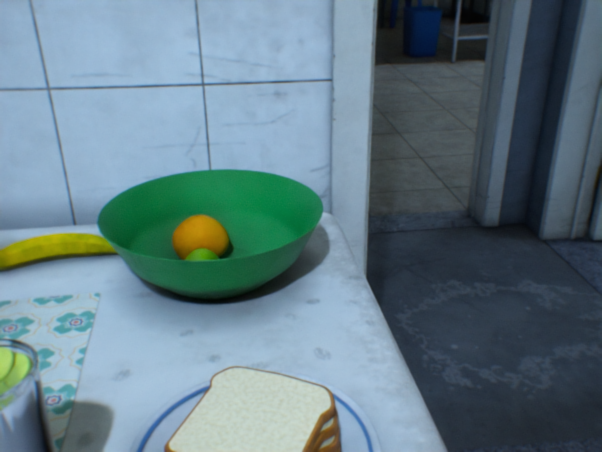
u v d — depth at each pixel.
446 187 2.903
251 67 0.914
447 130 3.640
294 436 0.494
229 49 0.899
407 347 1.850
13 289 0.789
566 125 2.248
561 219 2.410
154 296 0.771
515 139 2.410
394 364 0.654
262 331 0.705
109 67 0.887
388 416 0.589
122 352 0.675
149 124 0.928
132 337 0.698
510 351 1.837
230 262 0.670
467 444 1.526
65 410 0.600
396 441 0.562
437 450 0.553
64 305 0.754
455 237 2.463
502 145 2.400
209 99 0.924
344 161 0.984
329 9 0.896
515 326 1.945
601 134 2.283
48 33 0.859
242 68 0.912
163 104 0.918
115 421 0.587
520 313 2.006
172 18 0.872
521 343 1.870
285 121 0.954
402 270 2.240
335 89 0.933
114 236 0.769
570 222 2.421
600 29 2.120
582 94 2.207
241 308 0.746
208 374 0.642
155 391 0.621
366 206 1.035
